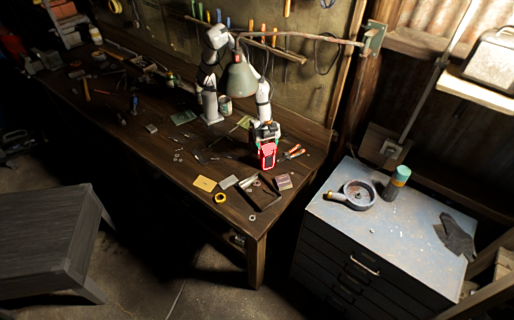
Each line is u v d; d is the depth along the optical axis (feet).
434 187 4.619
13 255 4.923
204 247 7.199
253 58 5.338
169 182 7.691
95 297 5.884
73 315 6.070
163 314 6.134
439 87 3.140
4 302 6.202
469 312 4.194
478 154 4.429
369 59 4.131
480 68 2.979
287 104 5.486
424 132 4.744
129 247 7.141
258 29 4.876
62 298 6.291
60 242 5.109
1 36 10.623
